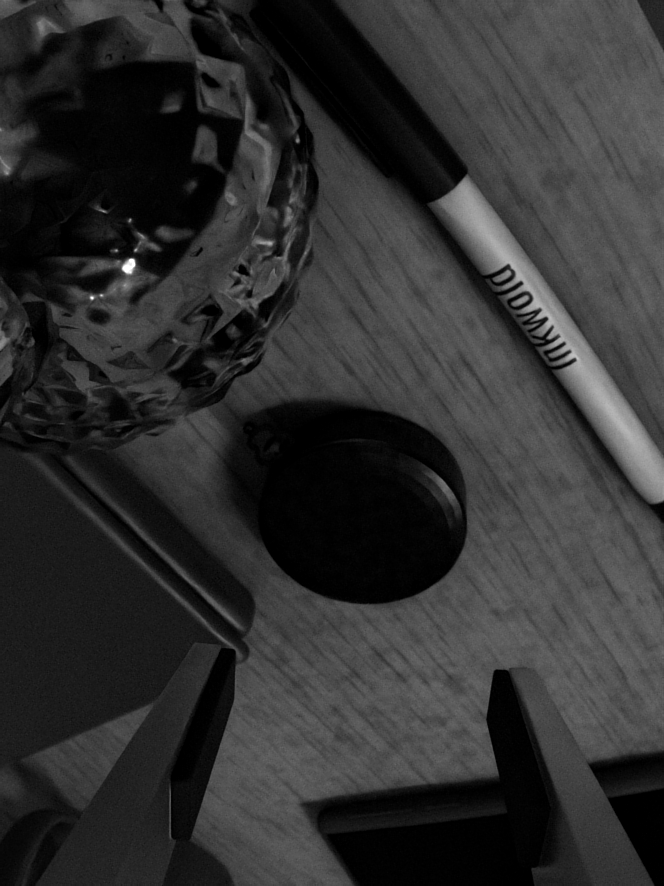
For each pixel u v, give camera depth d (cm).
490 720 11.2
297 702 26.4
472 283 17.7
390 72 14.6
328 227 17.3
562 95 15.0
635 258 16.8
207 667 10.8
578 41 14.4
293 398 19.9
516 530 21.4
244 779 29.3
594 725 25.5
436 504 19.4
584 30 14.2
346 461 19.0
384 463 18.9
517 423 19.6
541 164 15.9
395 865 29.6
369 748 27.4
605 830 7.5
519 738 9.6
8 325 9.8
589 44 14.4
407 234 17.2
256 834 31.4
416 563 20.4
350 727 26.8
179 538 21.6
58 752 29.8
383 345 18.8
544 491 20.6
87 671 22.8
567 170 15.9
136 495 21.0
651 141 15.3
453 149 15.5
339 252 17.6
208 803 30.5
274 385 19.8
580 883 7.0
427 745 26.9
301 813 30.1
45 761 30.3
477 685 25.0
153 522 21.1
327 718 26.7
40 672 23.2
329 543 20.4
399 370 19.1
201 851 32.2
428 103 15.5
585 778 8.5
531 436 19.7
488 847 28.3
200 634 21.4
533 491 20.6
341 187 16.8
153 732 9.0
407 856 29.2
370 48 14.4
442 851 28.8
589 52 14.5
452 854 28.8
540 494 20.7
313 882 33.2
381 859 29.5
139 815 7.4
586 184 16.0
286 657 25.2
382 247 17.4
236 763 28.7
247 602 22.8
